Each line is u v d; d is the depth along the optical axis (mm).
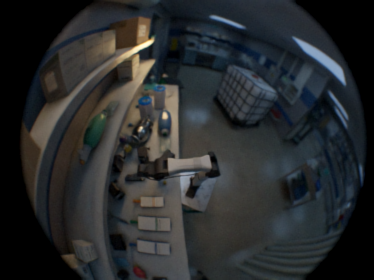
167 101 1265
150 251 448
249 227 1397
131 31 373
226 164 2011
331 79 666
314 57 719
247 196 1724
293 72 1824
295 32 516
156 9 825
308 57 1009
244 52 3860
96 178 323
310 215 1512
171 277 355
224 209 1546
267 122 3184
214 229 1342
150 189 719
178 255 486
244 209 1581
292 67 1777
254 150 2353
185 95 2953
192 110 2641
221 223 1409
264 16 676
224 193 1699
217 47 4117
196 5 1179
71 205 210
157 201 661
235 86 2166
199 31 3221
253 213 1552
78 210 217
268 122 3175
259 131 2788
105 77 551
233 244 1209
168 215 646
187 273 398
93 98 479
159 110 1156
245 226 1406
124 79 705
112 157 403
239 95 2089
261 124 3010
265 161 2247
